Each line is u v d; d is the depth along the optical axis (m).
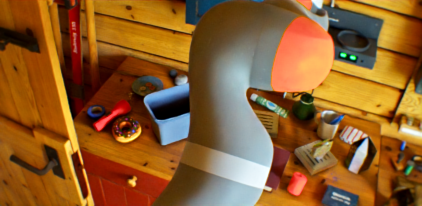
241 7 0.633
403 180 1.350
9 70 0.966
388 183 1.350
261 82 0.636
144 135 1.406
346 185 1.270
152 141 1.388
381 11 1.234
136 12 1.597
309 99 1.435
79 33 1.694
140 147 1.366
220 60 0.622
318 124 1.415
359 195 1.242
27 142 1.108
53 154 1.069
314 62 0.607
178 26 1.567
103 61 1.839
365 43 1.259
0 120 1.114
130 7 1.592
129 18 1.629
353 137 1.398
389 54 1.311
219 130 0.596
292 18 0.619
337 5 1.278
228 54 0.619
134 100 1.534
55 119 1.004
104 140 1.383
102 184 1.525
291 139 1.412
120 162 1.345
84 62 1.901
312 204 1.217
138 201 1.504
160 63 1.720
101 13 1.675
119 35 1.707
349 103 1.497
